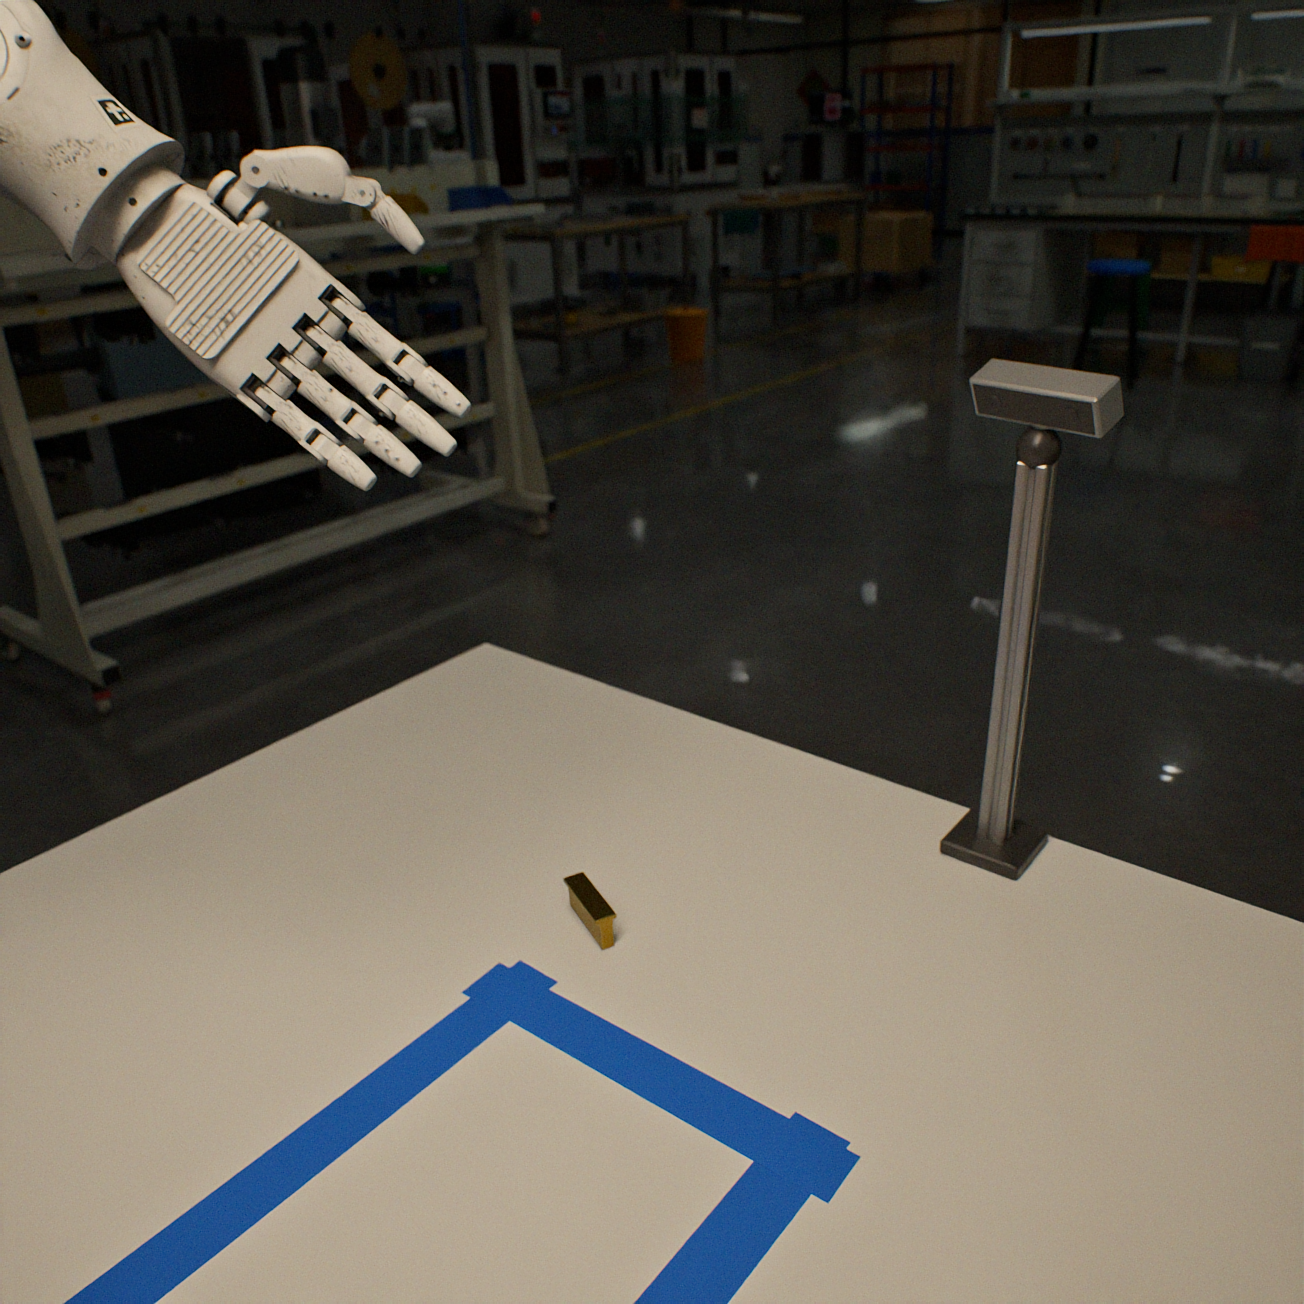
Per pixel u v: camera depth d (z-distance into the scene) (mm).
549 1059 641
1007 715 757
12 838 2213
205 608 3316
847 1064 628
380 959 727
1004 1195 545
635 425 5210
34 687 2859
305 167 517
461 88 7610
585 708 1039
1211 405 5141
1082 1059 623
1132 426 4836
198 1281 519
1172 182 5767
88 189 488
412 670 2858
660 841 837
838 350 6792
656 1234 534
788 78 17499
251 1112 613
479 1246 532
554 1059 641
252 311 532
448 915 766
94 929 766
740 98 9798
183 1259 530
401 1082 629
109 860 842
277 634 3111
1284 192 5435
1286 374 5520
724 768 930
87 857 847
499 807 889
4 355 2384
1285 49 7100
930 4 16224
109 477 4771
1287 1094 592
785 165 15225
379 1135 595
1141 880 768
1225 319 7349
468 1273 519
